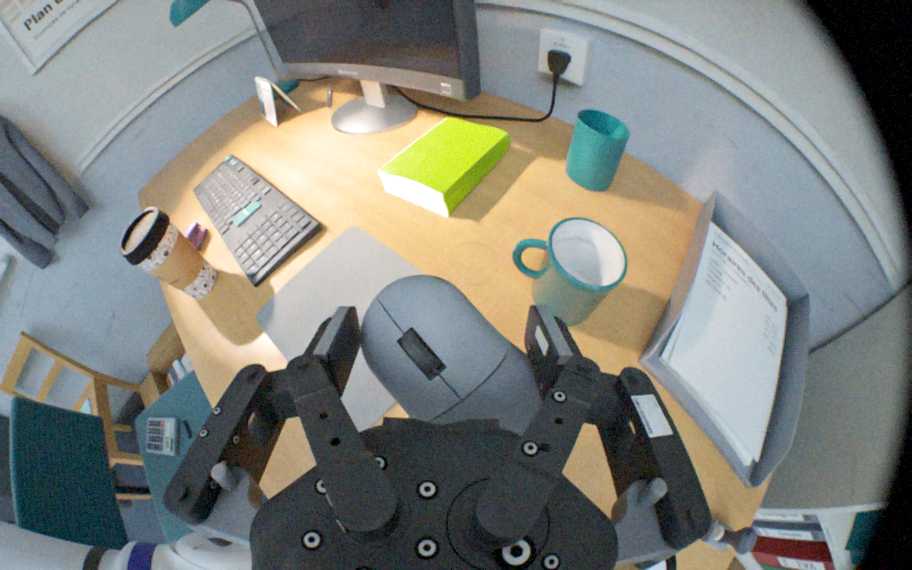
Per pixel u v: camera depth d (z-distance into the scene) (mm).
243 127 686
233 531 57
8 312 524
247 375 94
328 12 316
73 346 847
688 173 300
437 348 114
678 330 241
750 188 200
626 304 282
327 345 108
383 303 127
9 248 449
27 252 494
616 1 170
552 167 385
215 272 438
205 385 363
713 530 137
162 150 756
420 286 120
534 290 301
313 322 359
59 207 531
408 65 340
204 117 788
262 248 416
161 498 566
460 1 202
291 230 413
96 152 565
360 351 331
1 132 213
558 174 377
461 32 242
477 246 355
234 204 487
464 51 266
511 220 360
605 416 79
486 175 401
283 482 292
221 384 358
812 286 140
